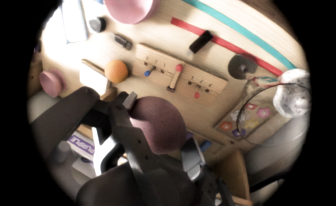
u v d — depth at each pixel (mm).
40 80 466
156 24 296
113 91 416
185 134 132
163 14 280
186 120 430
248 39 260
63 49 411
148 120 107
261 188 315
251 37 256
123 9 280
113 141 64
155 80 355
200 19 266
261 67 282
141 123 106
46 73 431
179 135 120
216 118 393
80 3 307
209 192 71
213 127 403
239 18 244
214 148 460
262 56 269
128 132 61
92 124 75
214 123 405
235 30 258
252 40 258
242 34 258
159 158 74
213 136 436
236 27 255
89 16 324
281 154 307
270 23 230
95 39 358
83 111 56
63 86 515
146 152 59
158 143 110
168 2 264
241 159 394
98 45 366
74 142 252
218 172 470
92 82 424
